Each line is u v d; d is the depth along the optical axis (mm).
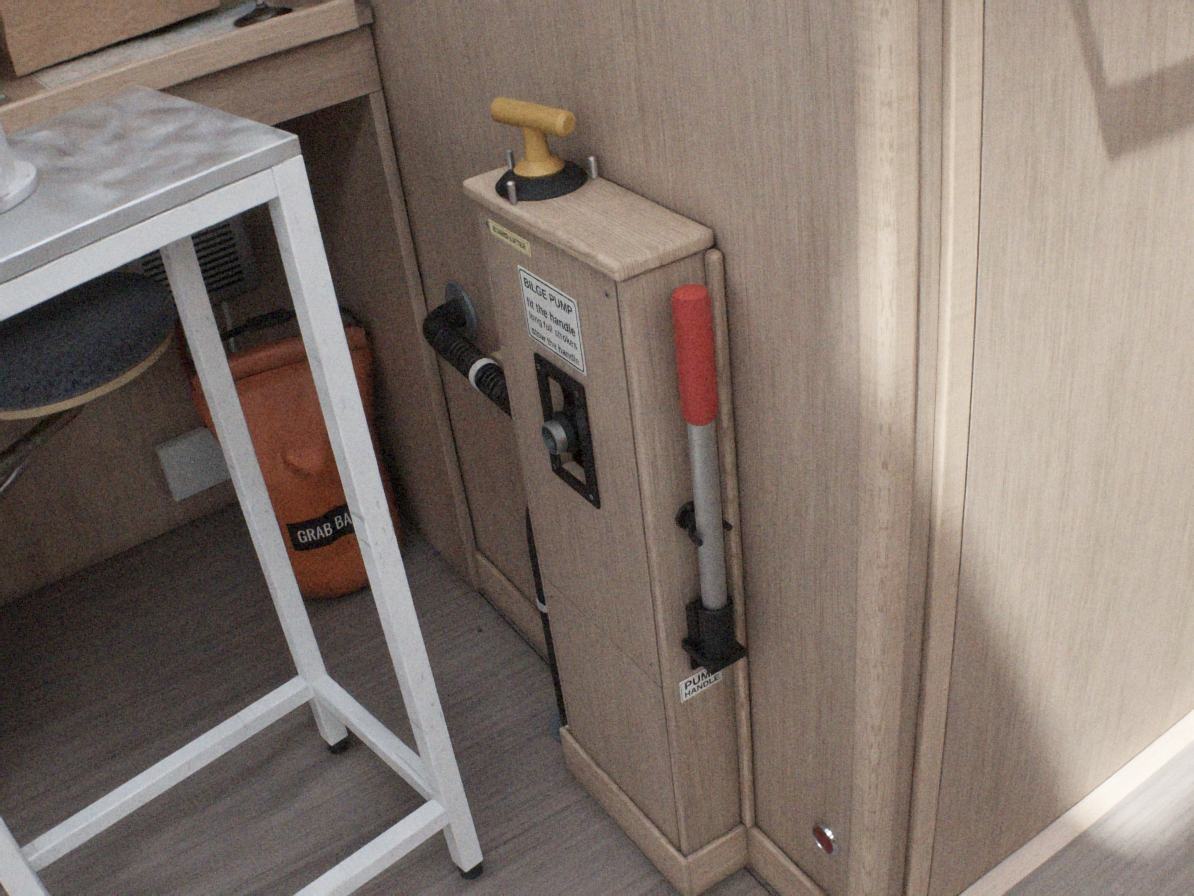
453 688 1668
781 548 1061
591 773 1451
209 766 1595
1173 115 895
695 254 958
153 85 1238
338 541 1810
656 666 1172
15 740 1669
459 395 1605
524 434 1223
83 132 1015
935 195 794
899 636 987
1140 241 940
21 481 1860
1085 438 1018
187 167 892
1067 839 1341
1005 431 945
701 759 1251
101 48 1391
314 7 1298
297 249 955
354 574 1833
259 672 1736
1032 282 883
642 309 953
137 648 1807
